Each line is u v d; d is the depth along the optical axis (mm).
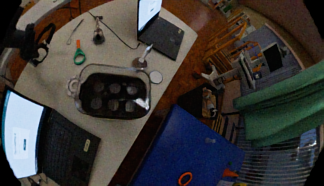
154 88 444
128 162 887
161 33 536
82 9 965
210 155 836
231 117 1899
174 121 752
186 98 1165
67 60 284
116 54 399
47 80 220
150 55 478
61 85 258
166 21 599
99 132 299
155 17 535
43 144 140
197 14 2806
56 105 232
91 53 345
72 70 292
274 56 615
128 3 517
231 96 2095
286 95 450
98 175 239
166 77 487
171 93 1353
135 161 924
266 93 662
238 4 5747
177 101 1365
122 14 468
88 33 349
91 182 210
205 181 731
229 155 996
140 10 311
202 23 2657
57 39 255
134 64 404
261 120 909
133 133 356
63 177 141
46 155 133
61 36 268
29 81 149
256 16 2792
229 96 2038
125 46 428
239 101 1002
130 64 419
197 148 785
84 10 985
